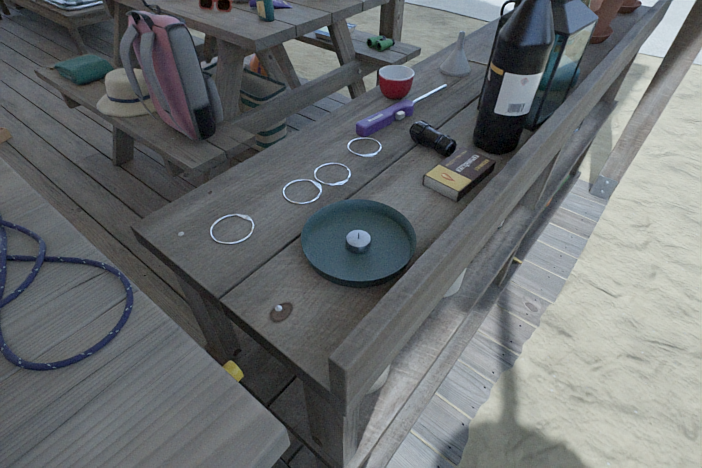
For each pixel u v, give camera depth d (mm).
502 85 592
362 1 1504
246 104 1884
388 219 551
